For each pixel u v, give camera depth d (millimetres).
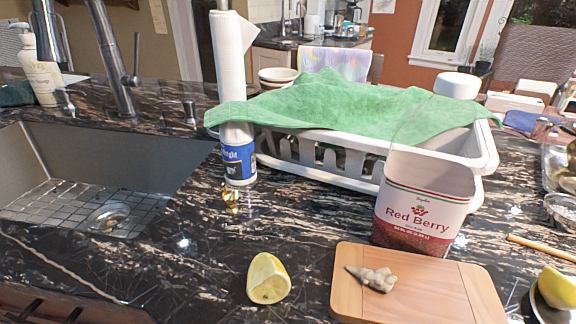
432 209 385
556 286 360
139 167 907
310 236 474
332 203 547
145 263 421
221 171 629
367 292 371
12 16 3043
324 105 618
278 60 2034
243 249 448
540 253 456
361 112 663
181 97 1017
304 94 625
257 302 363
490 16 3039
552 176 640
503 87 3262
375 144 494
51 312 501
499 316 348
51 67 870
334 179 563
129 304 368
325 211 527
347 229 490
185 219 501
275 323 352
